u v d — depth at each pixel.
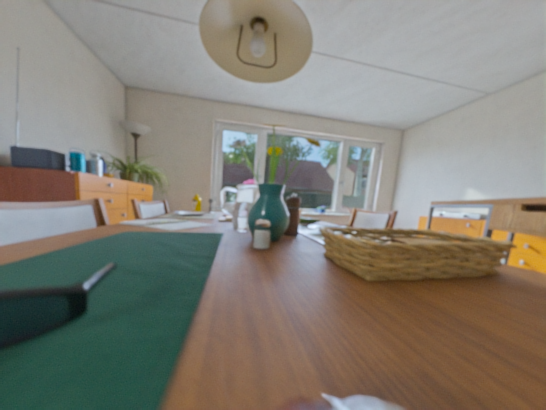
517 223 0.729
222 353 0.125
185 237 0.485
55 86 1.391
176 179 2.488
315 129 2.789
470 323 0.172
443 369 0.121
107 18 1.384
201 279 0.234
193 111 2.419
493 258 0.293
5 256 0.291
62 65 1.436
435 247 0.253
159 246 0.384
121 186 1.512
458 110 2.343
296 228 0.597
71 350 0.119
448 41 1.442
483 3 1.169
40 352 0.117
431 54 1.570
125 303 0.174
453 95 2.112
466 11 1.221
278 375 0.111
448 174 2.414
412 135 2.939
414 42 1.465
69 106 1.515
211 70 1.888
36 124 1.274
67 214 0.598
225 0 0.535
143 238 0.451
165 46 1.615
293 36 0.659
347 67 1.761
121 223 0.693
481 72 1.746
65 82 1.469
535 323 0.177
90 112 1.734
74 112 1.564
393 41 1.465
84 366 0.109
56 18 1.370
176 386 0.102
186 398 0.096
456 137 2.349
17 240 0.446
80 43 1.585
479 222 1.739
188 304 0.177
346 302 0.200
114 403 0.090
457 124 2.346
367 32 1.399
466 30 1.348
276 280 0.248
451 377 0.115
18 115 1.166
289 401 0.097
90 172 1.324
